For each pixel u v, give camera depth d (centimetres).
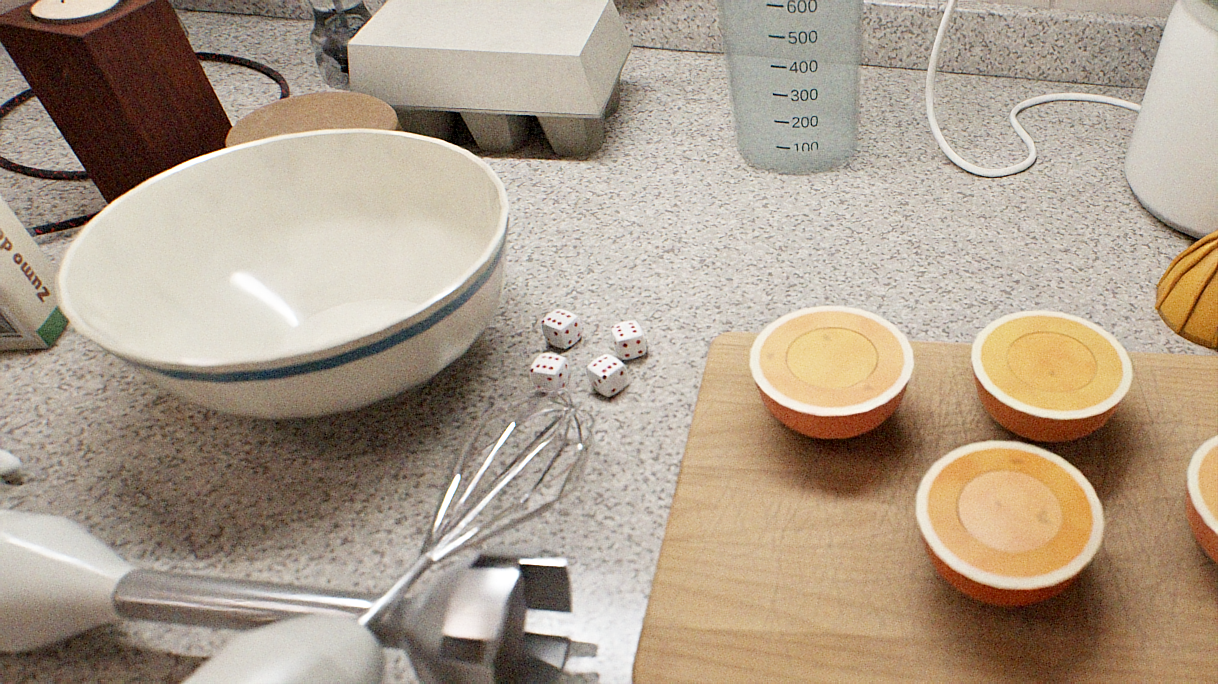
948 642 36.3
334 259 50.0
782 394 39.9
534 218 57.2
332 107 54.4
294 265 49.2
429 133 61.0
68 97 48.6
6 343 46.5
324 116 53.7
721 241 56.6
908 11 70.3
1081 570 35.1
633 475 43.6
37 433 43.4
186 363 36.1
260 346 46.9
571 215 57.6
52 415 44.2
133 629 36.8
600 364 46.3
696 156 63.1
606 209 58.3
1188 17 53.3
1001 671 35.5
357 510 41.4
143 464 42.5
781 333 42.6
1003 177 63.4
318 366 37.7
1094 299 54.6
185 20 72.8
